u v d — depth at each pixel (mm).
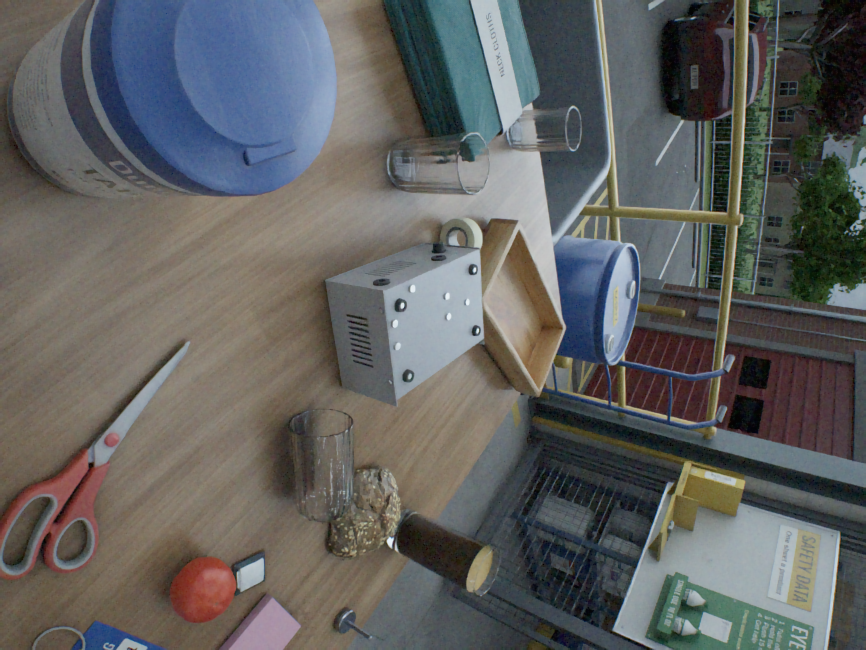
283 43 207
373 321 485
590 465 3009
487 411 852
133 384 368
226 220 412
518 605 2383
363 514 571
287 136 219
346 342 523
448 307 554
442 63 525
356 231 537
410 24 511
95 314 338
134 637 390
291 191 460
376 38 511
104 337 345
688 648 1998
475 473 2732
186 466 415
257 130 205
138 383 371
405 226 601
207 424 427
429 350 538
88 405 342
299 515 533
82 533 348
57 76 198
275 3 200
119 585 376
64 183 281
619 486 2853
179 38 171
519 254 784
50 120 219
